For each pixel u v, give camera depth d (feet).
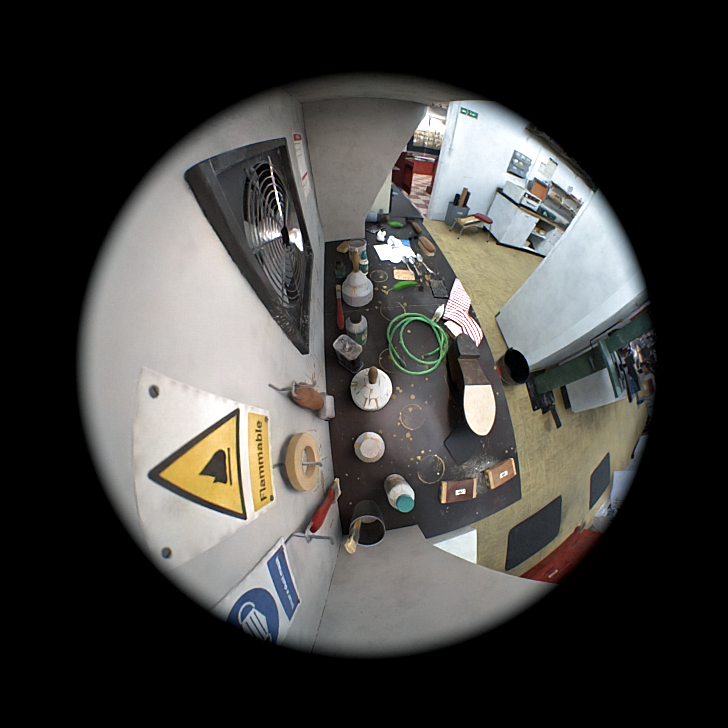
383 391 1.408
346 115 0.819
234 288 0.418
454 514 1.248
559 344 2.968
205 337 0.308
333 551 0.843
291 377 0.846
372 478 1.409
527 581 0.243
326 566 0.646
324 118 0.821
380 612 0.357
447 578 0.512
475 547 1.075
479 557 2.801
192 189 0.167
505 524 3.129
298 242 1.015
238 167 0.291
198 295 0.279
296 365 0.942
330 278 2.245
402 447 1.507
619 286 1.071
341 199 1.934
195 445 0.231
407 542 0.982
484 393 1.335
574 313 2.443
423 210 8.757
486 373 1.756
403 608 0.366
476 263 6.789
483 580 0.399
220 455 0.292
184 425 0.216
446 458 1.457
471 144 3.709
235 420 0.376
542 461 3.725
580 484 3.071
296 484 0.520
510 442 1.471
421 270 2.317
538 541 2.584
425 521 1.241
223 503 0.248
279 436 0.619
